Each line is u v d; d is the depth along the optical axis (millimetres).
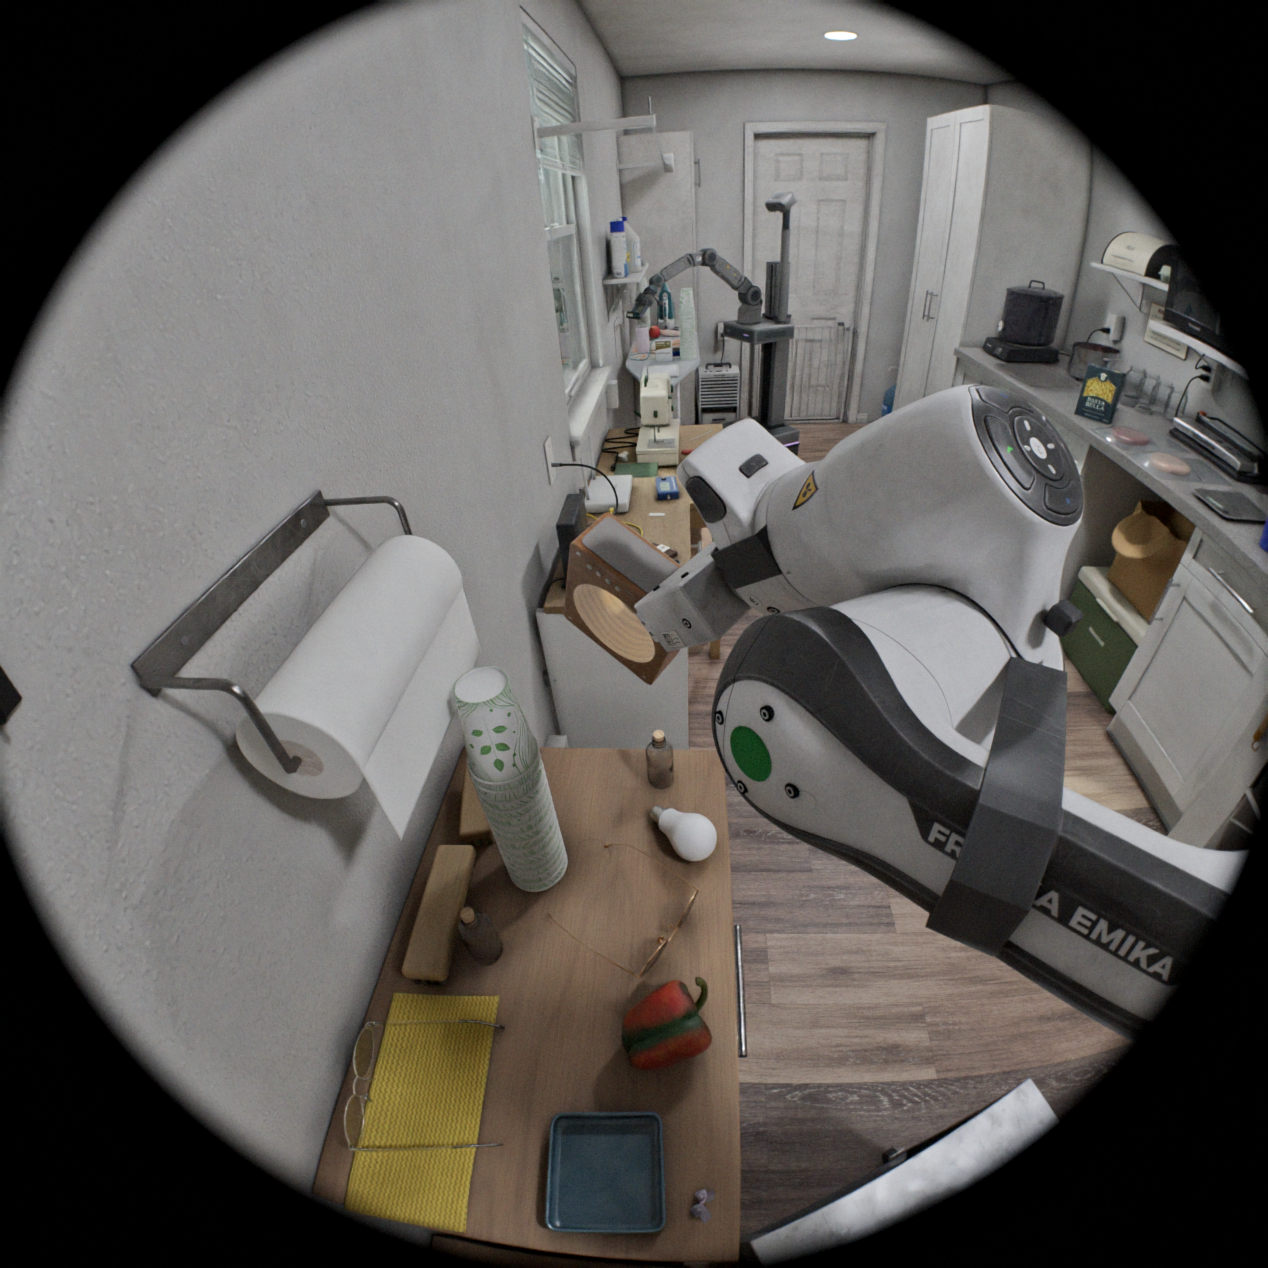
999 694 231
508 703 562
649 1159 488
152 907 356
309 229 529
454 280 901
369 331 656
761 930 1513
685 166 3158
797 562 309
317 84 501
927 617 237
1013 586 231
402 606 504
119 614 346
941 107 3207
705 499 348
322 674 417
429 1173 479
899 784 184
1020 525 214
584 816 817
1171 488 1491
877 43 2441
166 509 385
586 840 786
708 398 4319
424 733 520
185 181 363
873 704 195
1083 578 2136
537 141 1364
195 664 413
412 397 771
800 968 1422
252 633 476
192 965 384
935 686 212
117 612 345
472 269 978
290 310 512
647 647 601
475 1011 611
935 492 228
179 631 394
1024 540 219
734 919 1544
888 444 247
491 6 974
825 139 3508
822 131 3405
